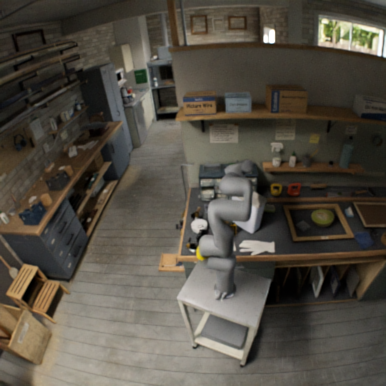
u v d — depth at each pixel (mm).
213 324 1792
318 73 1390
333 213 1740
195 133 1784
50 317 2227
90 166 3398
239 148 1837
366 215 1660
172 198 3531
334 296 1974
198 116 1478
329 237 1548
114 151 3664
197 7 2582
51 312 2273
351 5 2246
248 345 1398
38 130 2672
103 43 4085
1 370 1725
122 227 3177
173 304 2295
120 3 2546
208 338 1787
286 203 1877
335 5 2310
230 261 1126
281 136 1730
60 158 3064
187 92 1528
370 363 1574
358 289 1958
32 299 2259
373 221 1605
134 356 1920
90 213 3230
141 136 4899
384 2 1819
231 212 960
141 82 5175
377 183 1912
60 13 2172
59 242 2332
